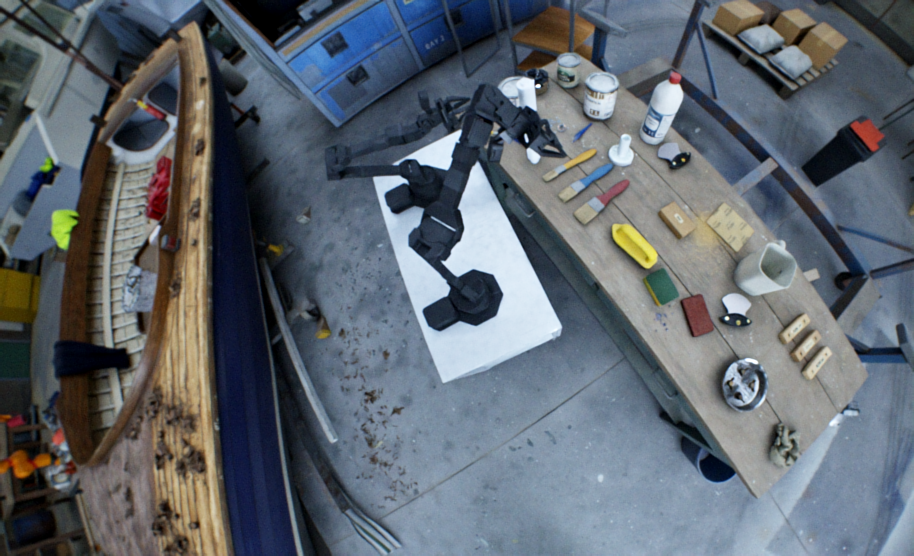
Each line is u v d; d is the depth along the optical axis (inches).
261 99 88.26
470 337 37.58
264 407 37.14
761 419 25.98
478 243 39.88
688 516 51.96
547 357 60.60
